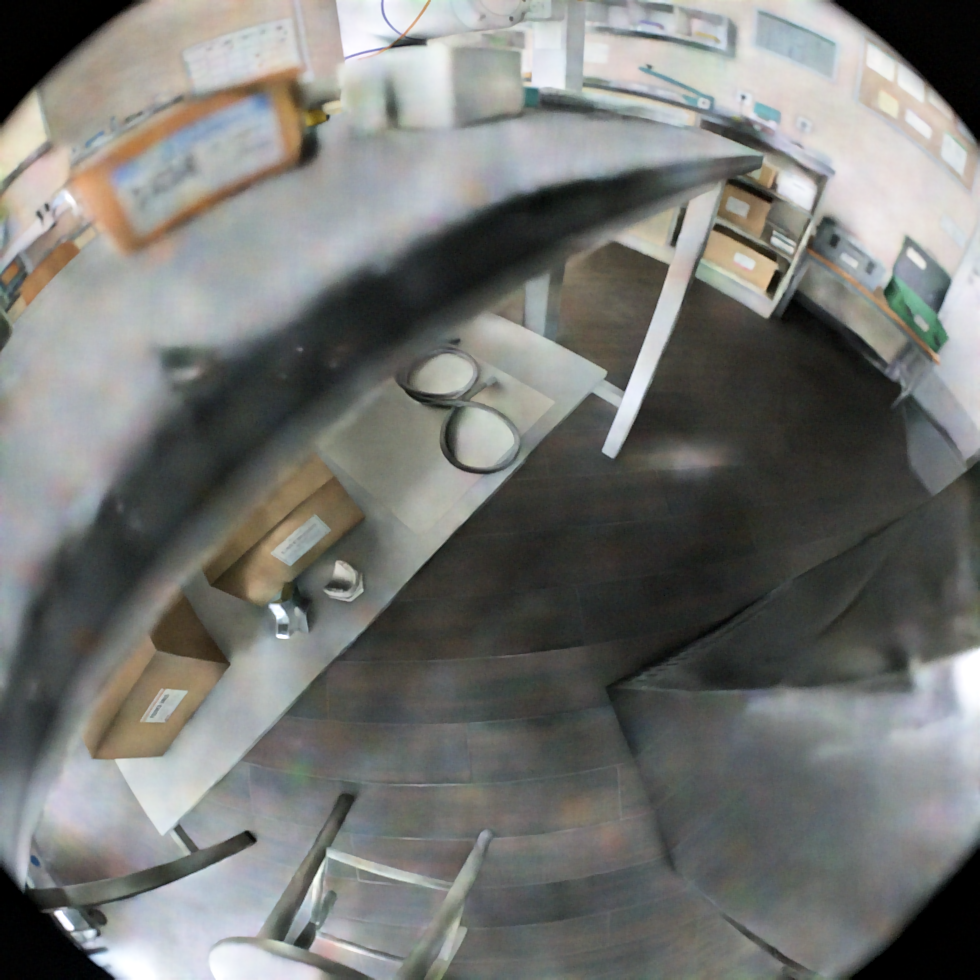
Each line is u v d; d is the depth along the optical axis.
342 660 0.803
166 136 0.063
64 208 0.730
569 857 0.566
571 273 1.485
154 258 0.092
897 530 0.379
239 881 0.475
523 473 1.017
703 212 0.387
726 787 0.309
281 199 0.095
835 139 0.591
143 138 0.055
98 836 0.391
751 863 0.232
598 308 1.356
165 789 0.417
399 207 0.076
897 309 0.824
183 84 0.742
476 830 0.613
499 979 0.356
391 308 0.075
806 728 0.188
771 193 0.888
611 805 0.625
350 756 0.696
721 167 0.177
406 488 0.718
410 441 0.768
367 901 0.500
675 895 0.465
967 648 0.061
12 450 0.050
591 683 0.766
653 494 0.976
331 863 0.552
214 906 0.395
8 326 0.137
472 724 0.735
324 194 0.090
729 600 0.829
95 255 0.164
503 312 1.344
